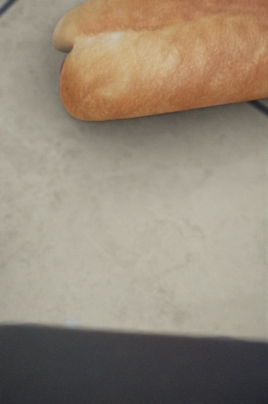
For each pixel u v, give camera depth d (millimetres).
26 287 358
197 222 372
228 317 356
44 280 360
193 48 347
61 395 53
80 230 368
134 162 381
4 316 353
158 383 56
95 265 363
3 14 407
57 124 387
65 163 380
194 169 381
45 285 359
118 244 367
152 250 366
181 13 353
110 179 378
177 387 56
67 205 372
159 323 355
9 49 400
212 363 61
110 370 58
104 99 350
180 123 389
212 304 358
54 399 52
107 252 365
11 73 395
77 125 387
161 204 374
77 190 375
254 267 365
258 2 357
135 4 353
